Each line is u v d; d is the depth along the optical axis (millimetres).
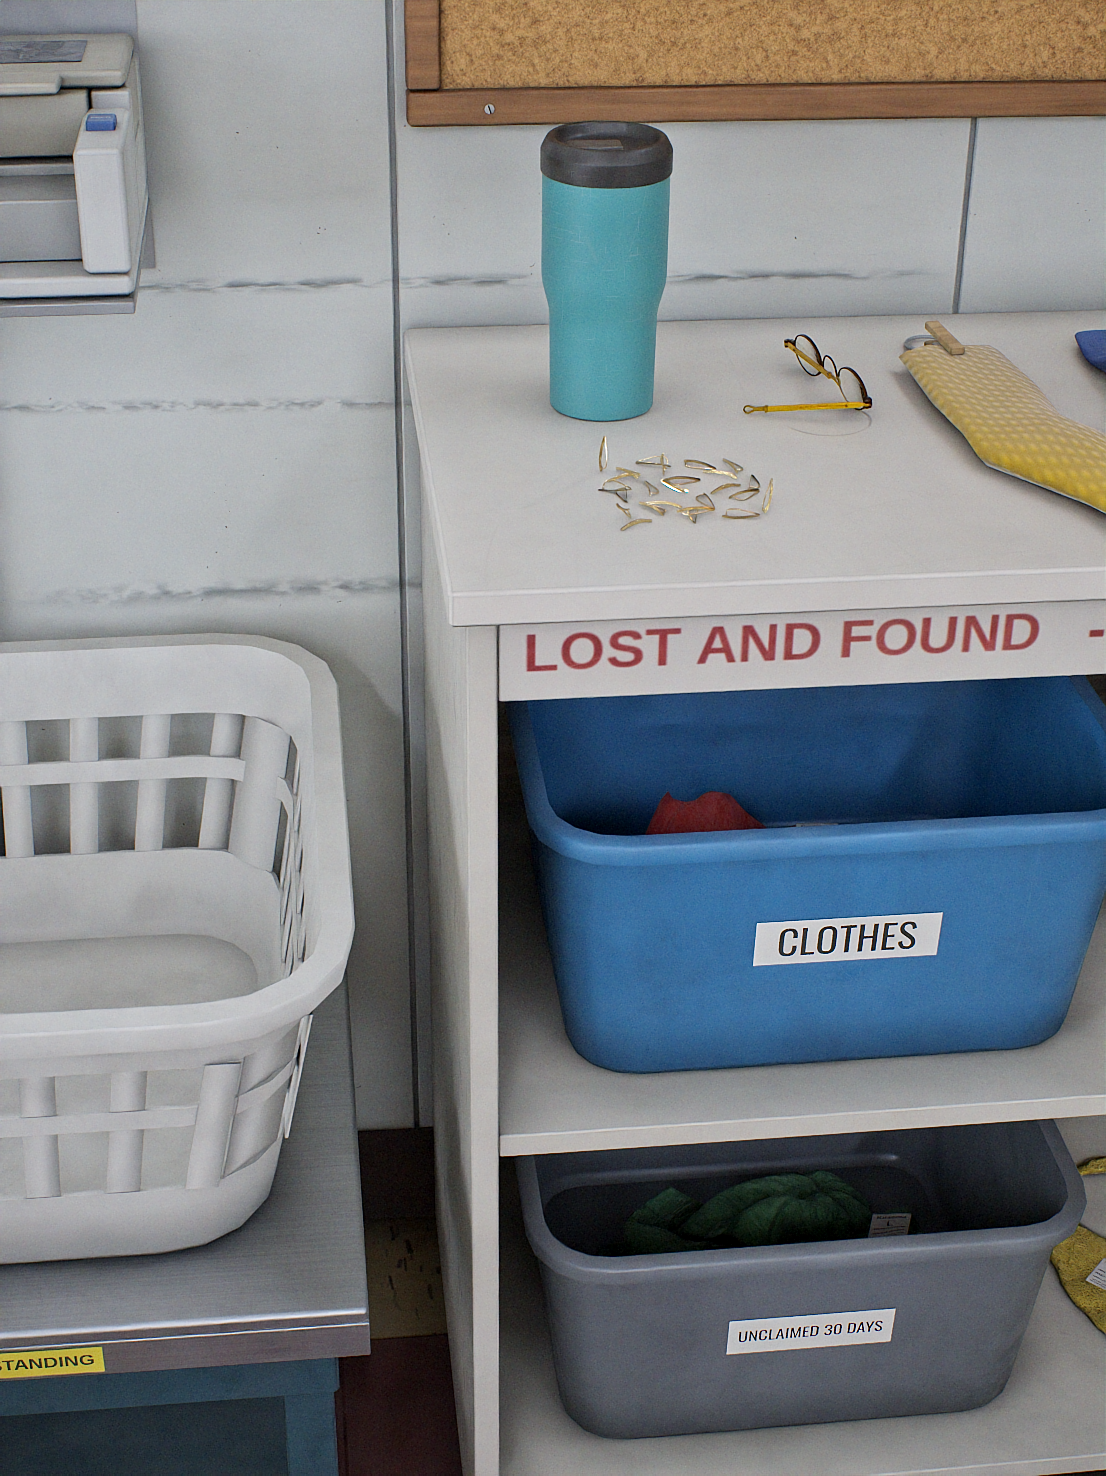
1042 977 1469
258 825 1644
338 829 1405
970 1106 1460
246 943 1669
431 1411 1791
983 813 1709
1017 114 1541
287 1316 1343
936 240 1602
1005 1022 1488
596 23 1485
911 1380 1643
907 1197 1881
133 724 1719
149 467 1618
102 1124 1297
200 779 1750
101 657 1615
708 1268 1529
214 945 1670
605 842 1357
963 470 1372
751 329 1591
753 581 1235
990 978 1463
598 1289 1550
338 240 1551
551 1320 1633
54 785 1737
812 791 1734
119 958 1654
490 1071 1394
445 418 1436
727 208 1572
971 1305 1602
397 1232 1973
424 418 1436
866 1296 1583
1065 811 1545
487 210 1553
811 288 1609
